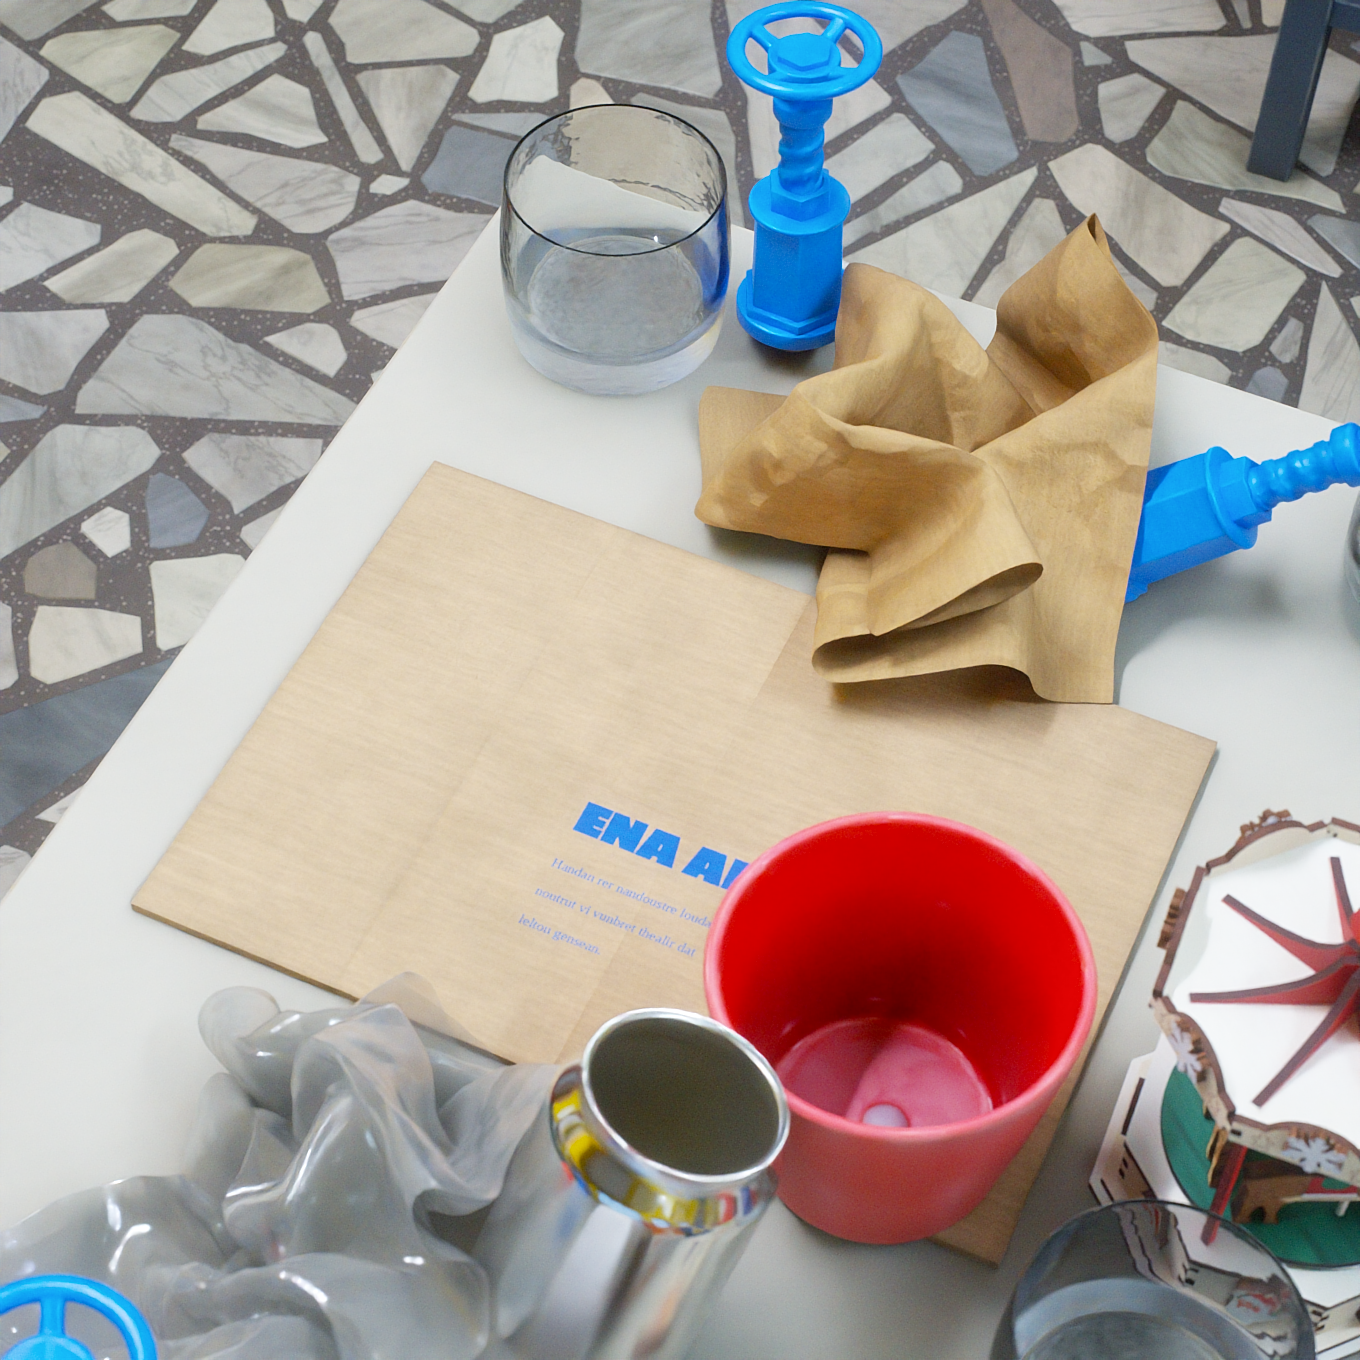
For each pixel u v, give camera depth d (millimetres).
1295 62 2133
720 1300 821
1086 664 956
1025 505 956
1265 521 945
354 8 2336
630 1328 736
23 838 1829
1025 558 908
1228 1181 769
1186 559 954
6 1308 676
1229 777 938
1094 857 913
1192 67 2306
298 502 1006
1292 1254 794
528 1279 738
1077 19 2341
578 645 963
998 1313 820
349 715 943
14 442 2038
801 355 1053
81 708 1892
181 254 2158
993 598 924
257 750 934
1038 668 945
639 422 1032
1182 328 2124
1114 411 939
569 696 949
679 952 888
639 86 2284
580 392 1040
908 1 2352
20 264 2148
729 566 985
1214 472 940
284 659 962
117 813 923
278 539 995
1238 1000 756
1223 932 771
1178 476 947
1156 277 2157
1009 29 2332
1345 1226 799
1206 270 2164
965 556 915
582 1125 715
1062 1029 783
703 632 967
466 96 2273
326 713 943
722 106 2270
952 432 996
